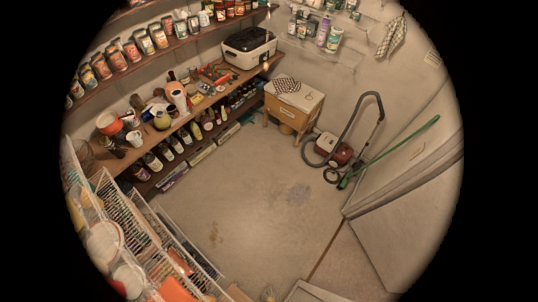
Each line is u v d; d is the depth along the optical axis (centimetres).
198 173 210.8
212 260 161.8
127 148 121.9
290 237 175.7
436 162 82.9
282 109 199.8
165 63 145.4
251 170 215.0
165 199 192.0
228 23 131.0
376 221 141.9
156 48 109.0
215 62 182.7
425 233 97.5
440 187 83.3
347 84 173.3
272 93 192.9
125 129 128.0
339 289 149.8
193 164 212.8
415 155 102.5
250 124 254.8
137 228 85.1
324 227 181.5
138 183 157.3
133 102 134.0
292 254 167.0
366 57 144.0
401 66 129.1
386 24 116.3
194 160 209.6
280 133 247.5
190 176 208.3
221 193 198.4
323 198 198.7
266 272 157.9
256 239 173.8
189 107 136.7
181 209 187.0
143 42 96.6
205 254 164.4
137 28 110.7
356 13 108.6
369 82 156.8
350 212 176.0
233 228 178.8
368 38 132.6
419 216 100.6
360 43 139.5
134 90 136.8
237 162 220.5
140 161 169.9
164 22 112.2
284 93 188.6
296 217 186.6
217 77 162.3
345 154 208.0
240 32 168.3
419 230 102.1
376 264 154.3
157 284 86.0
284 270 159.2
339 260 164.0
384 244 138.4
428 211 93.5
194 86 151.6
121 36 105.1
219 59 186.0
